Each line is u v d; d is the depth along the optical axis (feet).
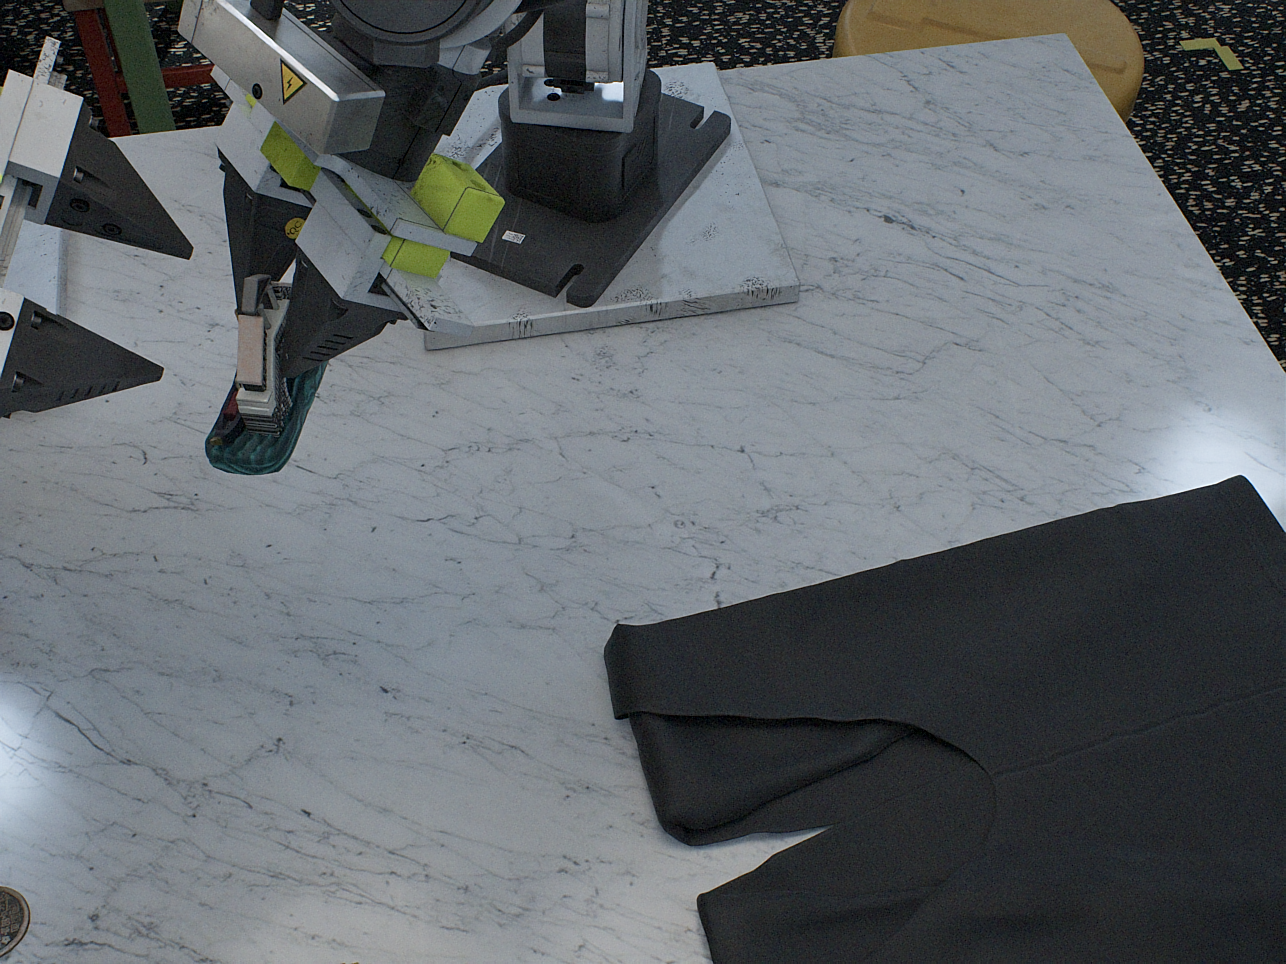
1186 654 2.755
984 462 3.057
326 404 3.128
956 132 3.720
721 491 3.000
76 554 2.879
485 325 3.201
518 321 3.211
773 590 2.852
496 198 2.029
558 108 3.199
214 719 2.660
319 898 2.456
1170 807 2.566
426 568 2.871
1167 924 2.390
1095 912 2.411
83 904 2.443
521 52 3.024
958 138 3.706
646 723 2.602
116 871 2.480
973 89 3.830
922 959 2.384
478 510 2.960
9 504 2.952
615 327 3.281
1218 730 2.654
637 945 2.415
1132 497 3.006
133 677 2.711
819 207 3.538
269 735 2.642
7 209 2.098
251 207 2.214
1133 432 3.114
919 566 2.821
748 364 3.218
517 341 3.250
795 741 2.634
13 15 8.208
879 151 3.670
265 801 2.563
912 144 3.688
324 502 2.967
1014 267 3.420
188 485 2.988
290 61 1.850
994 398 3.168
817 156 3.654
